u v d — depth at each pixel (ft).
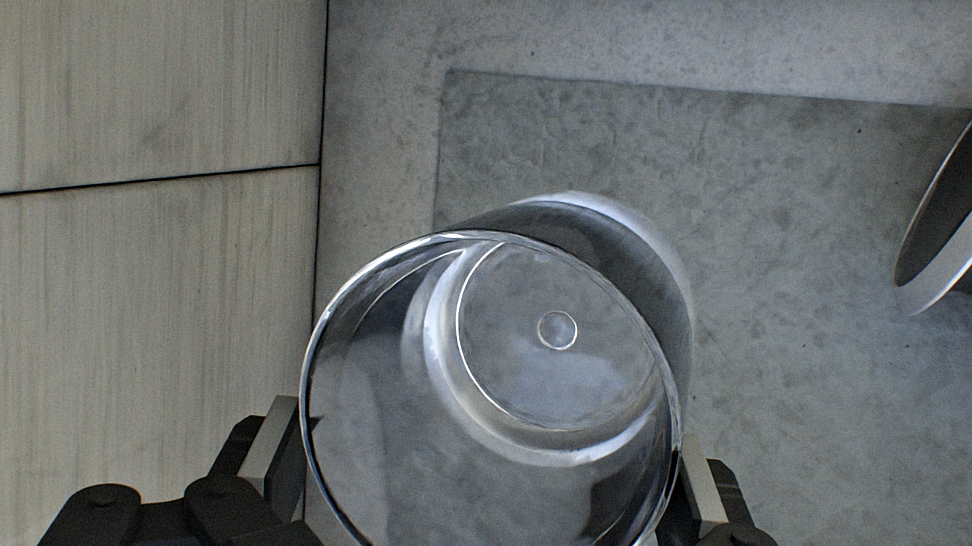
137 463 0.986
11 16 0.750
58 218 0.828
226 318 1.134
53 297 0.833
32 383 0.819
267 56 1.162
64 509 0.561
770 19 1.192
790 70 1.195
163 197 0.980
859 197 1.193
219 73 1.059
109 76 0.875
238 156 1.120
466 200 1.299
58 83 0.810
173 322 1.023
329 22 1.312
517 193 1.283
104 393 0.919
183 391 1.058
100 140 0.872
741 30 1.201
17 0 0.754
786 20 1.188
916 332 1.199
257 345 1.219
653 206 1.248
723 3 1.201
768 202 1.217
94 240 0.879
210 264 1.085
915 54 1.162
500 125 1.276
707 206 1.233
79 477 0.896
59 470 0.866
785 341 1.234
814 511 1.254
